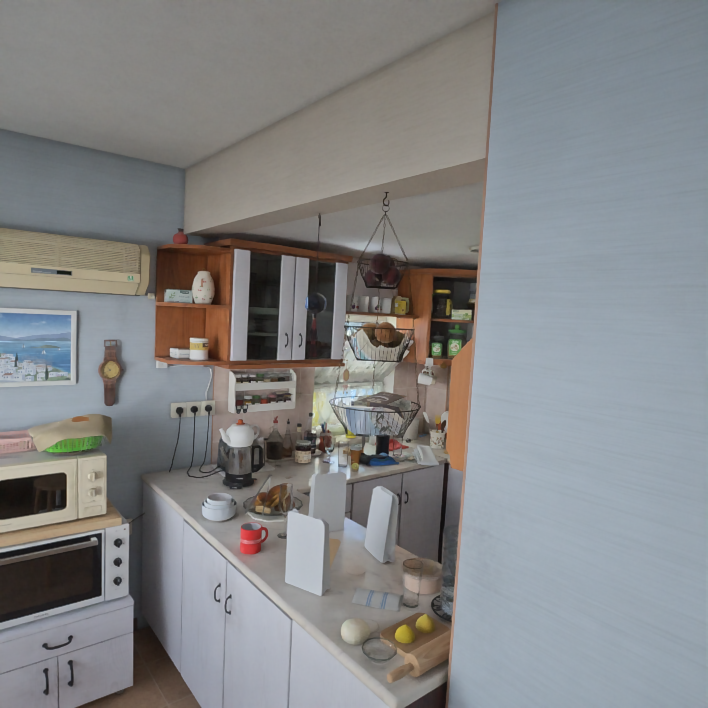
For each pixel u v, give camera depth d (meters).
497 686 1.196
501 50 1.174
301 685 1.550
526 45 1.123
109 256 2.437
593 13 1.005
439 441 3.648
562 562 1.068
